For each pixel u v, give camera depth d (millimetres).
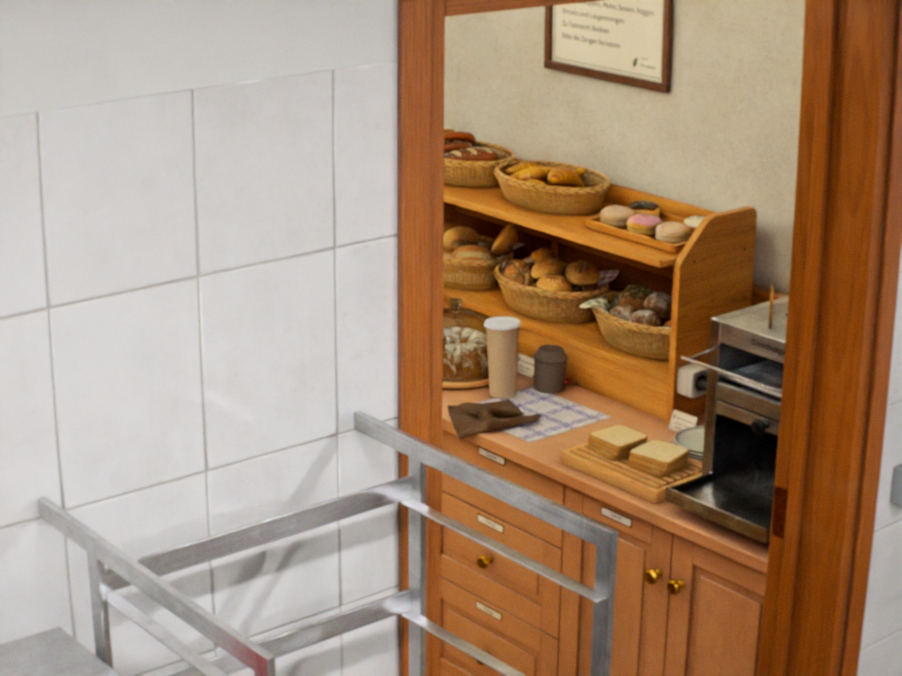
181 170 2033
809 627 3228
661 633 3783
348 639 2391
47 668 1905
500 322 4315
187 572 2184
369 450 2330
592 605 3953
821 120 2962
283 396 2214
